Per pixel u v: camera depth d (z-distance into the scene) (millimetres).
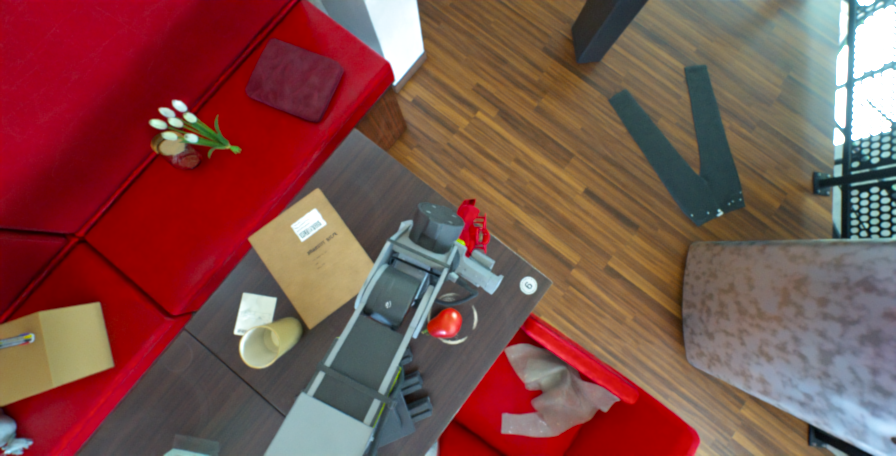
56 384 835
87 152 902
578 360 693
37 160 828
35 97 755
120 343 985
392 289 269
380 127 1507
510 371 845
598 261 1722
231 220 1027
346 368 245
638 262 1721
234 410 647
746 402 1643
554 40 1863
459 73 1840
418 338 663
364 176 701
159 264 1014
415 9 1450
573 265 1719
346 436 223
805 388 1076
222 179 1041
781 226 1744
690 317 1597
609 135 1800
